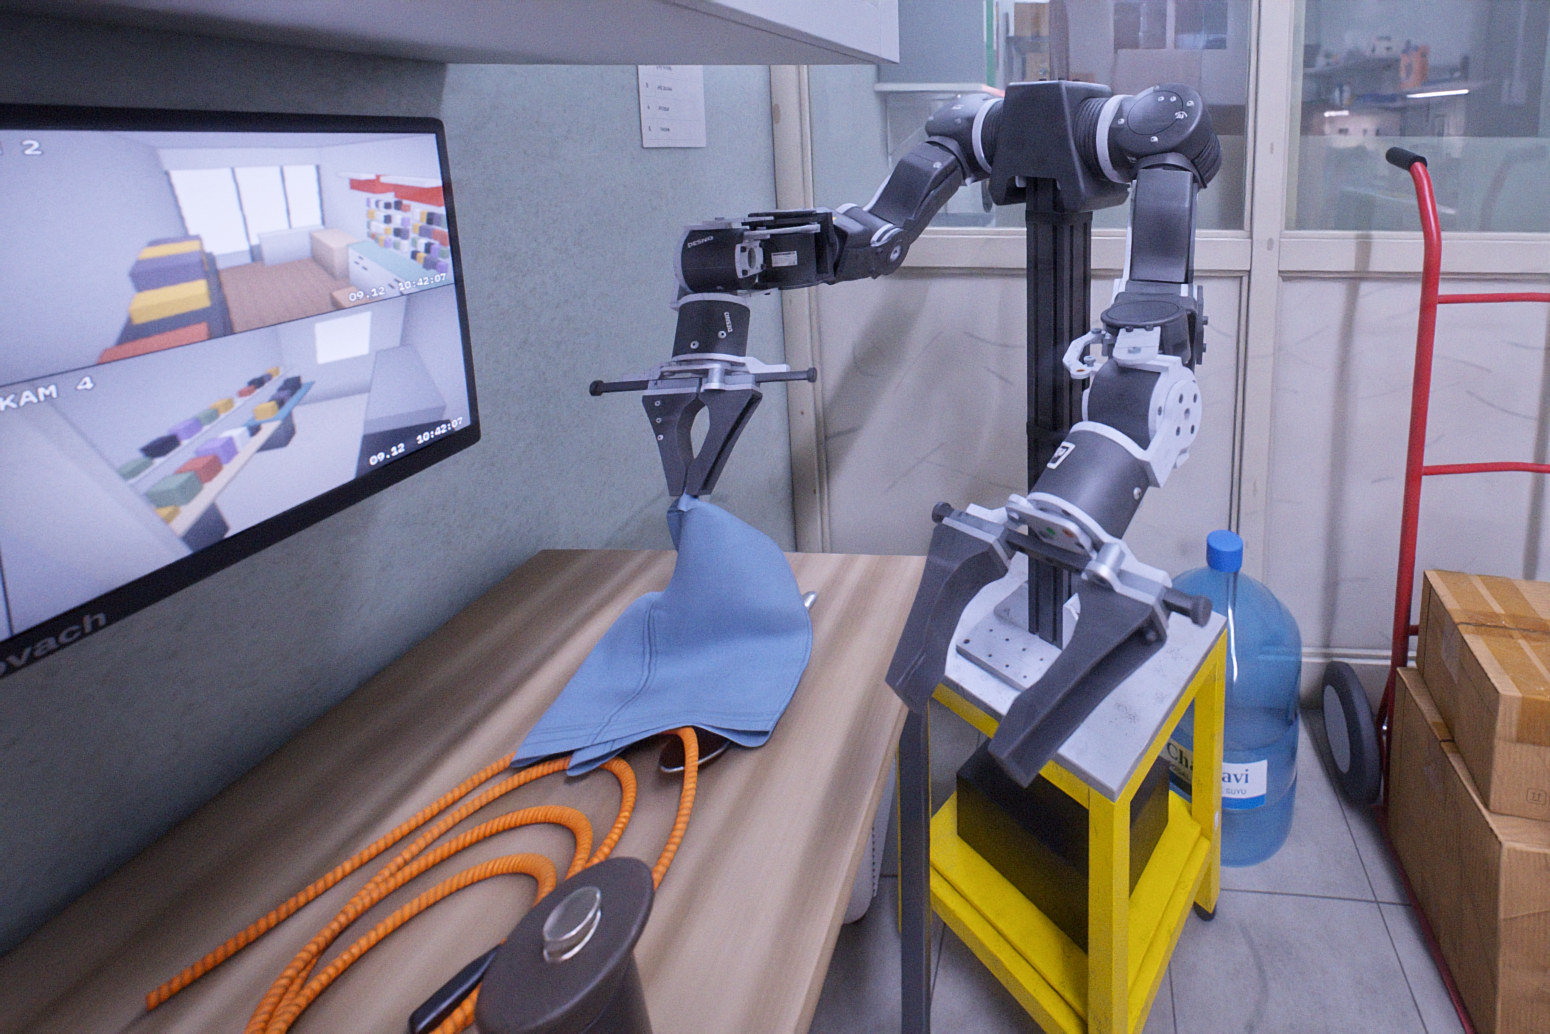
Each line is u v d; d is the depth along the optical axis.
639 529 0.889
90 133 0.350
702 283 0.582
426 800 0.464
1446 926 0.981
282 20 0.385
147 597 0.375
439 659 0.576
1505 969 0.875
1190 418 0.414
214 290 0.390
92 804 0.444
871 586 0.654
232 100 0.482
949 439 1.350
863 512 1.378
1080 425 0.397
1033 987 0.846
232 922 0.410
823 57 0.545
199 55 0.468
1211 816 0.998
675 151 0.957
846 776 0.465
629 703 0.507
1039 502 0.361
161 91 0.452
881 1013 0.935
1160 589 0.312
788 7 0.382
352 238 0.451
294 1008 0.361
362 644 0.570
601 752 0.461
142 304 0.366
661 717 0.483
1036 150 0.808
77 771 0.437
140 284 0.365
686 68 0.978
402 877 0.415
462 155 0.636
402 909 0.400
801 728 0.501
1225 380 1.315
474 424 0.537
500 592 0.651
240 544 0.406
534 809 0.445
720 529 0.526
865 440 1.356
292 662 0.527
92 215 0.351
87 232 0.349
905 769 0.688
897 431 1.351
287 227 0.419
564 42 0.451
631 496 0.872
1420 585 1.361
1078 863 0.866
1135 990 0.845
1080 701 0.301
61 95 0.417
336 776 0.485
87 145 0.349
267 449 0.414
